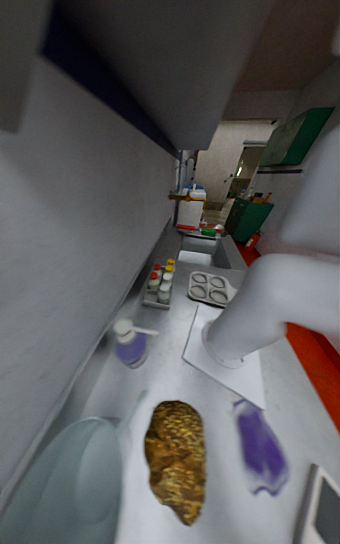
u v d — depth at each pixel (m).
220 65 0.154
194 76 0.174
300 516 0.170
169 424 0.207
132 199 0.308
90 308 0.225
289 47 1.308
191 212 1.089
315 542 0.154
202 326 0.365
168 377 0.281
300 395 0.267
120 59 0.154
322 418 0.243
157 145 0.412
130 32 0.123
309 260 0.139
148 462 0.190
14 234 0.108
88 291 0.212
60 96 0.123
